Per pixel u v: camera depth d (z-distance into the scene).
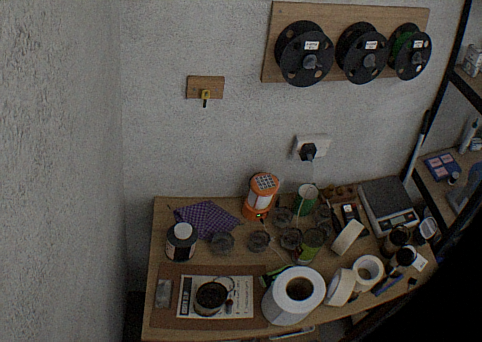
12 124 0.271
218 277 0.772
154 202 1.077
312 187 0.984
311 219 0.935
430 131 0.961
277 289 0.628
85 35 0.536
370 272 0.663
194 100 0.969
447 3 0.804
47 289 0.311
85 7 0.531
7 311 0.205
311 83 0.822
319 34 0.779
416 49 0.767
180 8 0.886
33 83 0.322
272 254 0.833
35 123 0.325
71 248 0.430
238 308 0.667
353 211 0.915
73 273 0.429
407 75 0.794
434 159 0.932
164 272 0.808
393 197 0.881
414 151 0.974
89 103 0.572
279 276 0.666
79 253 0.474
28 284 0.261
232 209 1.030
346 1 0.840
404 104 0.928
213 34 0.901
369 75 0.803
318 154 0.966
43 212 0.330
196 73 0.941
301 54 0.799
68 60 0.445
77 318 0.423
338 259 0.754
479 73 0.773
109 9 0.747
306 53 0.797
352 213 0.894
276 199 1.048
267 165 1.034
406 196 0.864
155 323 0.643
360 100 0.933
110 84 0.787
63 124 0.421
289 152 1.012
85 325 0.471
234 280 0.761
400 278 0.589
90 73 0.577
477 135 0.963
